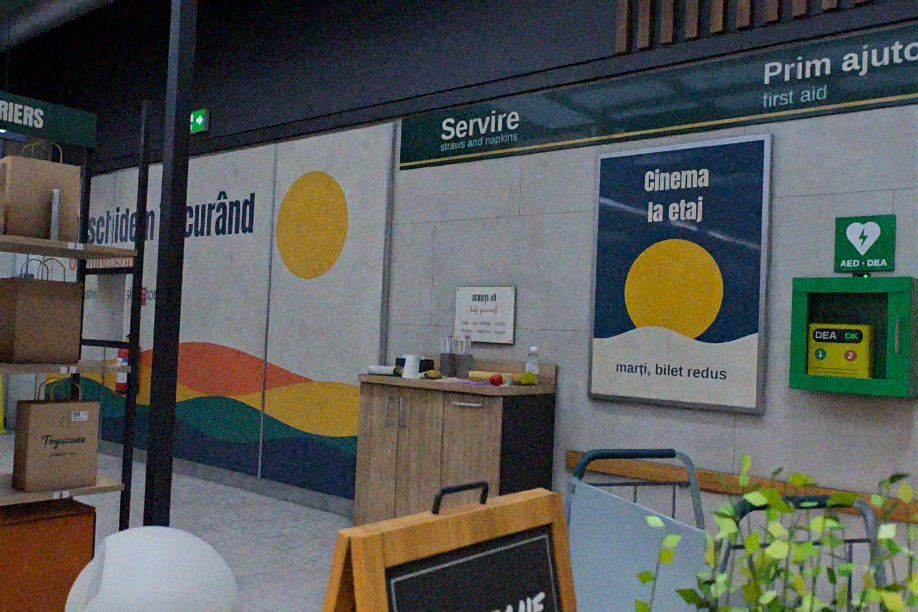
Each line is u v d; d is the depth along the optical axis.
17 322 2.655
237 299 5.867
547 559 1.416
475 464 3.866
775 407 3.448
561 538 1.448
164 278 2.592
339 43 5.316
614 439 3.923
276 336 5.561
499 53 4.466
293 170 5.536
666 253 3.764
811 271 3.383
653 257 3.805
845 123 3.328
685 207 3.717
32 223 2.715
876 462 3.191
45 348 2.730
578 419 4.055
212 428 5.982
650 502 3.788
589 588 2.346
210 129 6.215
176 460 6.302
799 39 3.438
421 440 4.091
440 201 4.713
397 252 4.912
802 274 3.406
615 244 3.936
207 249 6.141
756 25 3.578
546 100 4.266
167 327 2.592
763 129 3.541
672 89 3.814
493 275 4.440
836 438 3.289
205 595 1.358
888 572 3.145
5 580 2.560
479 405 3.814
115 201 7.070
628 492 3.861
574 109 4.153
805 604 0.990
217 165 6.113
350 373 5.076
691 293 3.677
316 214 5.360
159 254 2.618
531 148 4.312
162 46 6.723
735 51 3.611
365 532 1.135
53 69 8.028
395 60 4.978
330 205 5.276
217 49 6.209
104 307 2.982
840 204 3.324
